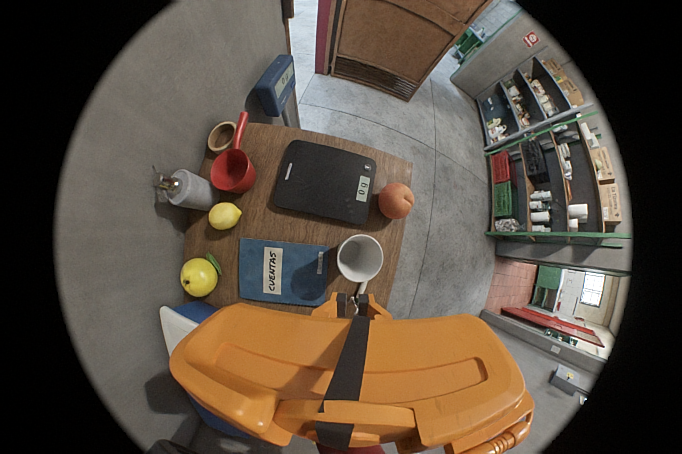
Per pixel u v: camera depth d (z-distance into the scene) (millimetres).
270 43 245
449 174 1398
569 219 466
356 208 321
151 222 160
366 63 904
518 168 1232
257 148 293
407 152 1293
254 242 292
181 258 261
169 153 163
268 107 383
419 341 66
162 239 195
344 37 653
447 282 1431
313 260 316
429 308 1399
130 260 113
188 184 180
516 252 1271
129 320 91
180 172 175
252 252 292
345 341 64
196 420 154
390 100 1251
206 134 245
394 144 1266
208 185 238
